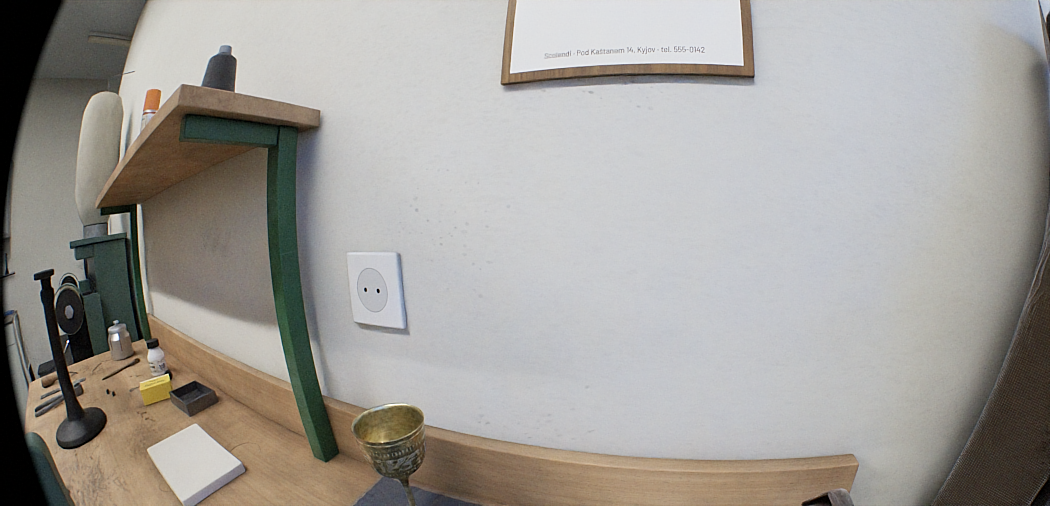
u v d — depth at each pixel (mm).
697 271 322
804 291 314
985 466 232
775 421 335
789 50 283
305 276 373
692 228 317
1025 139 258
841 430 330
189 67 366
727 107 298
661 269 325
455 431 370
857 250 303
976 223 283
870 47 272
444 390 369
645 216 319
